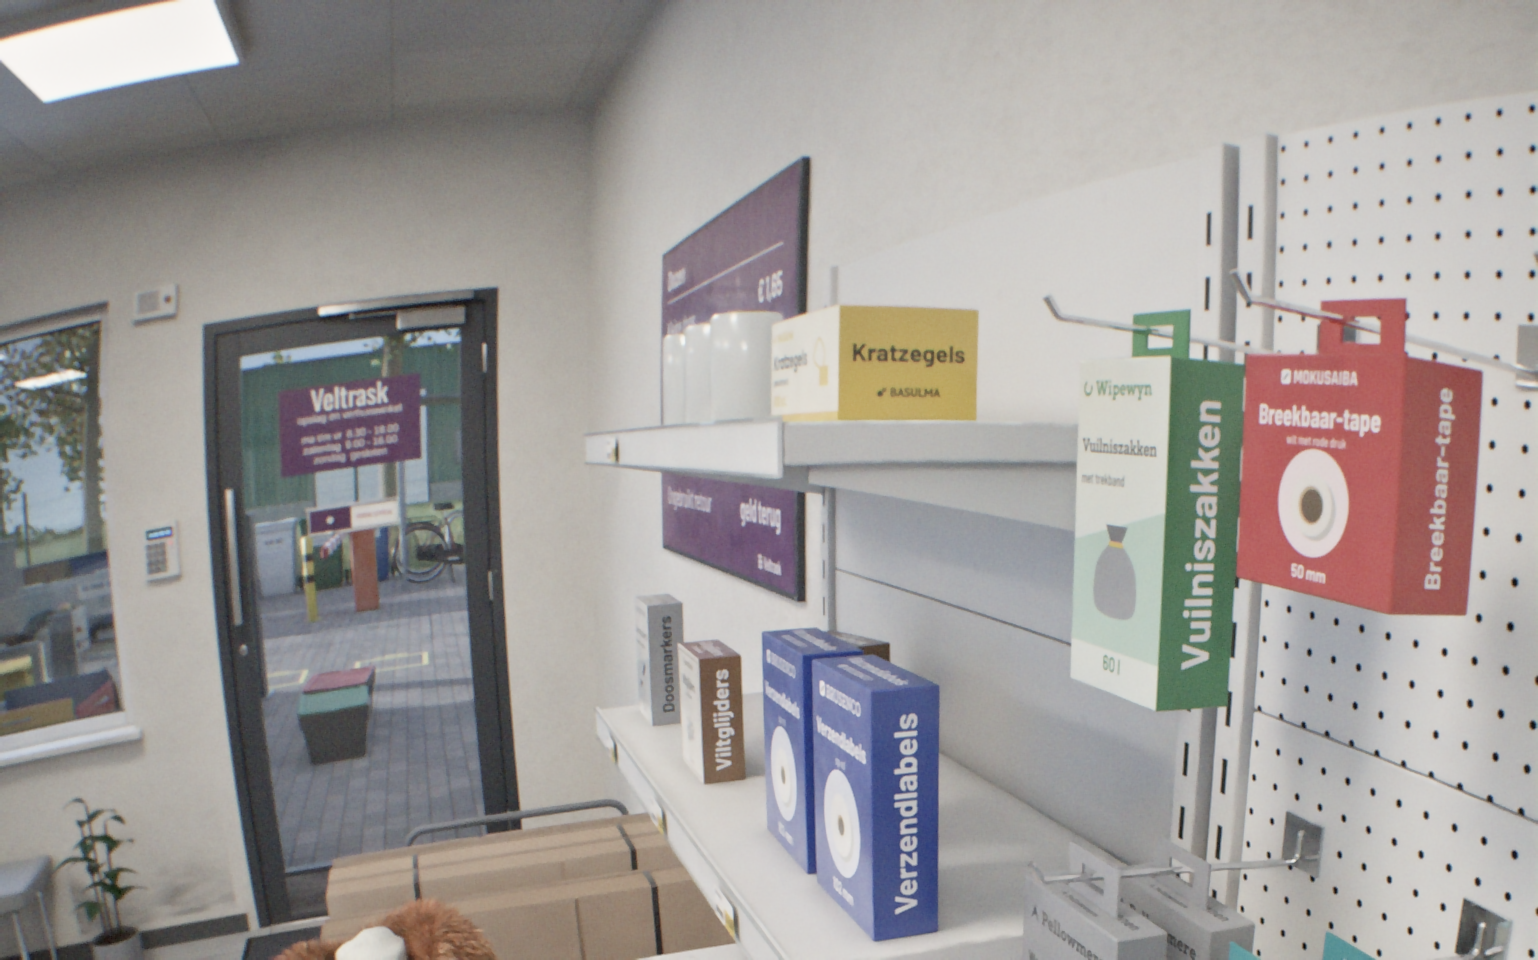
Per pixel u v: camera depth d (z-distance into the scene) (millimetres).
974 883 1017
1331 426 523
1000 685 1239
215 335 3211
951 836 1124
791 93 1686
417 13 2247
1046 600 1124
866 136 1447
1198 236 800
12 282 2751
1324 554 547
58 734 3495
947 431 759
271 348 3318
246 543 3548
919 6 1240
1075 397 1014
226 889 3921
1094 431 704
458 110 3196
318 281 3292
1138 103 916
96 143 2500
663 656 1474
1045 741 1172
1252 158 725
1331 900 834
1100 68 951
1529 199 549
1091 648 753
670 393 1386
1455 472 504
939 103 1244
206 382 3251
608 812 4386
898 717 847
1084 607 752
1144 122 916
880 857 881
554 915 2192
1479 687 676
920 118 1295
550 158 3459
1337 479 528
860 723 859
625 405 3217
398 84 2791
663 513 2797
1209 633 697
